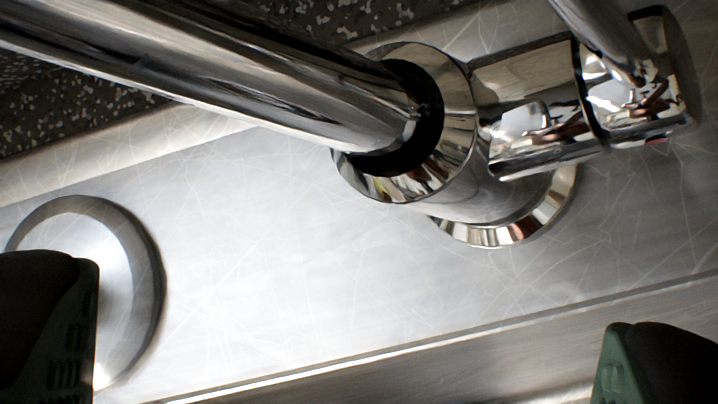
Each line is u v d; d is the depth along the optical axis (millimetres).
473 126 363
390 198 370
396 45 373
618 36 315
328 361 458
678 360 151
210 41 265
